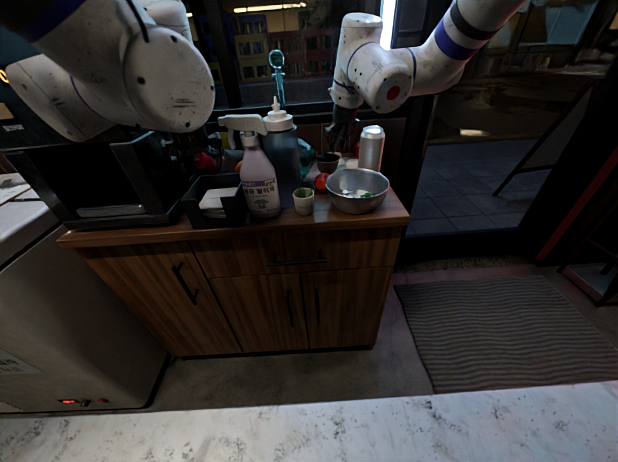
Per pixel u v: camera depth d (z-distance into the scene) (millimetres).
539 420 227
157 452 227
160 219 580
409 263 1478
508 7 368
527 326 1105
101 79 215
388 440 223
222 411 251
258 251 650
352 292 775
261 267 690
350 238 631
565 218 1213
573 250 1308
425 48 494
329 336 947
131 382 858
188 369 1058
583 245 1206
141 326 930
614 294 1095
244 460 219
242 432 235
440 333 1109
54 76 271
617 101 941
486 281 1321
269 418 243
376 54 488
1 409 889
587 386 245
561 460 204
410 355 1044
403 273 1417
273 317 852
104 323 767
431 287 1315
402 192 1045
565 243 1272
